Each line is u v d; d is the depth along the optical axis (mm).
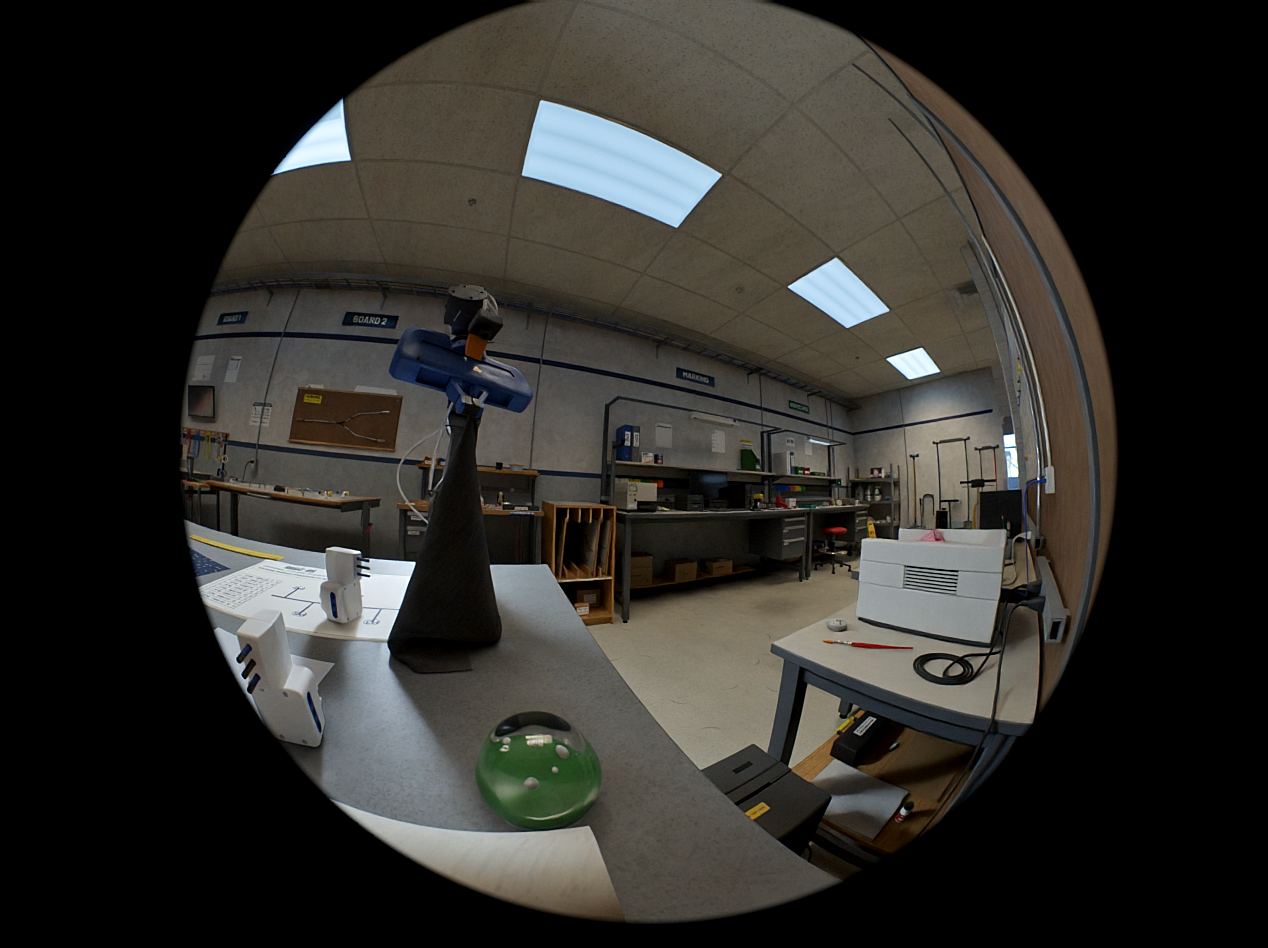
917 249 1659
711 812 101
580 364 3015
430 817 67
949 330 2584
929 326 2634
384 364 2126
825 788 482
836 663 493
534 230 1948
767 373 4357
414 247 1880
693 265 2383
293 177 675
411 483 2185
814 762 607
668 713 1147
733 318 3181
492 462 2536
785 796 341
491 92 815
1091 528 120
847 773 513
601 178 1517
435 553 260
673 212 1807
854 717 736
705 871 60
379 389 2098
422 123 862
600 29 551
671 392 3495
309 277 1530
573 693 220
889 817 290
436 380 325
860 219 1576
